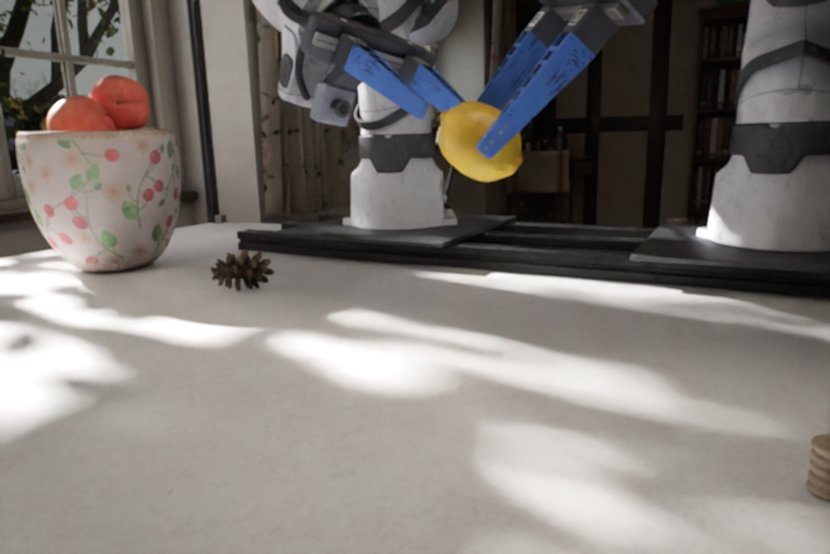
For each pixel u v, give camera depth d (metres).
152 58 1.926
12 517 0.290
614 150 4.348
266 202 1.845
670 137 4.171
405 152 0.912
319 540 0.267
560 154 3.711
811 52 0.643
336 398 0.415
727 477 0.308
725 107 3.969
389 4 0.841
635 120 4.243
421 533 0.270
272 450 0.347
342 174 2.081
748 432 0.354
